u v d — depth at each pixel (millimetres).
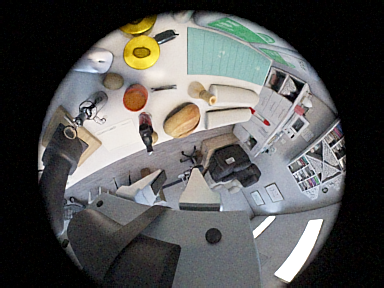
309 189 676
